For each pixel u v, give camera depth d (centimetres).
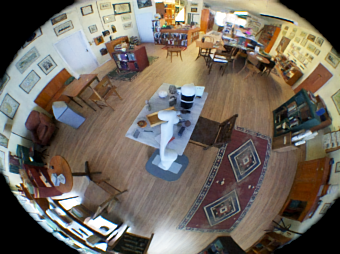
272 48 371.5
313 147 131.8
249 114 200.0
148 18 232.3
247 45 224.1
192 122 112.8
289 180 130.1
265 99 221.1
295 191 99.5
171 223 111.0
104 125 189.2
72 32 90.6
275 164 151.6
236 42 235.0
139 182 146.2
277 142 156.8
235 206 121.9
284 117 177.3
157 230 101.3
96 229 79.5
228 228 96.9
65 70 175.3
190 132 108.1
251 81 249.8
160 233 97.4
